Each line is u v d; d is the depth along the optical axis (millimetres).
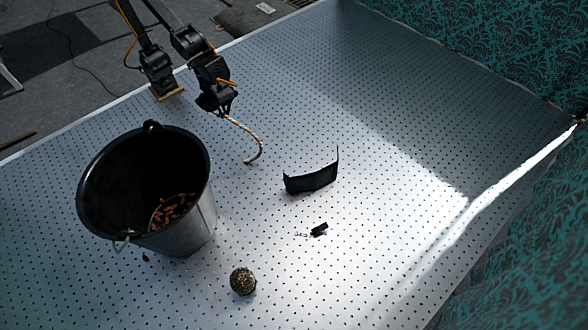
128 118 1140
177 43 766
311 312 740
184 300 761
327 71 1269
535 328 305
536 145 1023
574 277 335
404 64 1289
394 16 1483
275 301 757
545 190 827
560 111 1116
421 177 959
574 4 928
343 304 749
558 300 322
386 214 890
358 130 1077
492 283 561
